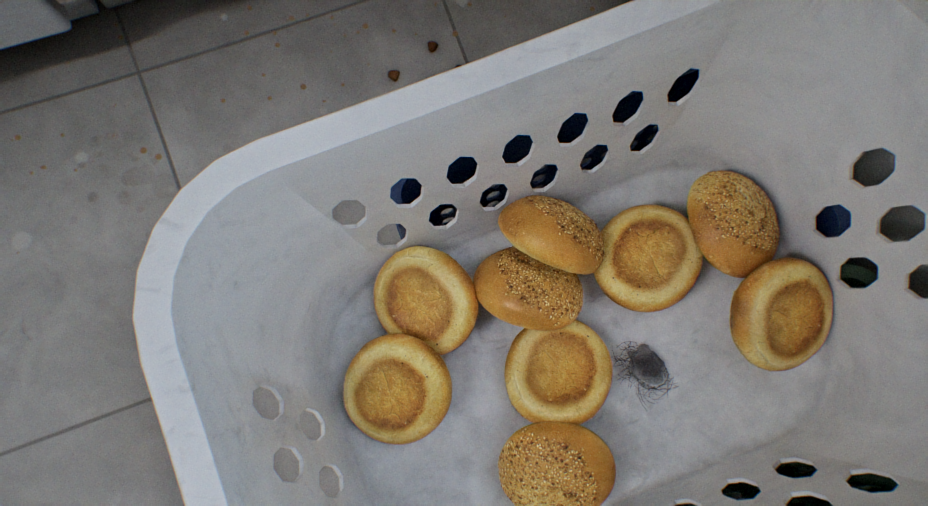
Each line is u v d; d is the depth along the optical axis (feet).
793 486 1.669
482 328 1.983
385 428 1.840
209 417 1.368
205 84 3.021
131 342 2.864
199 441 1.338
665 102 1.741
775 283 1.829
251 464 1.440
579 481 1.762
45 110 2.997
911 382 1.725
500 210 1.922
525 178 1.816
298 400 1.736
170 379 1.353
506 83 1.444
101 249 2.916
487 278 1.839
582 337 1.881
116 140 2.982
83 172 2.961
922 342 1.710
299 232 1.633
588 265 1.800
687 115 1.835
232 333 1.548
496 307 1.812
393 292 1.882
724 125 1.889
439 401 1.806
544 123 1.622
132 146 2.979
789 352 1.875
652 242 1.909
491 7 3.084
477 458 1.932
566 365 1.864
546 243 1.753
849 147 1.721
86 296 2.889
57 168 2.963
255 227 1.520
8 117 2.991
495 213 1.927
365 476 1.920
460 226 1.918
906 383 1.736
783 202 1.965
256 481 1.434
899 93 1.566
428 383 1.796
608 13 1.467
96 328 2.871
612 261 1.899
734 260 1.860
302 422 2.824
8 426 2.816
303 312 1.811
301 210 1.567
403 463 1.929
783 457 1.825
